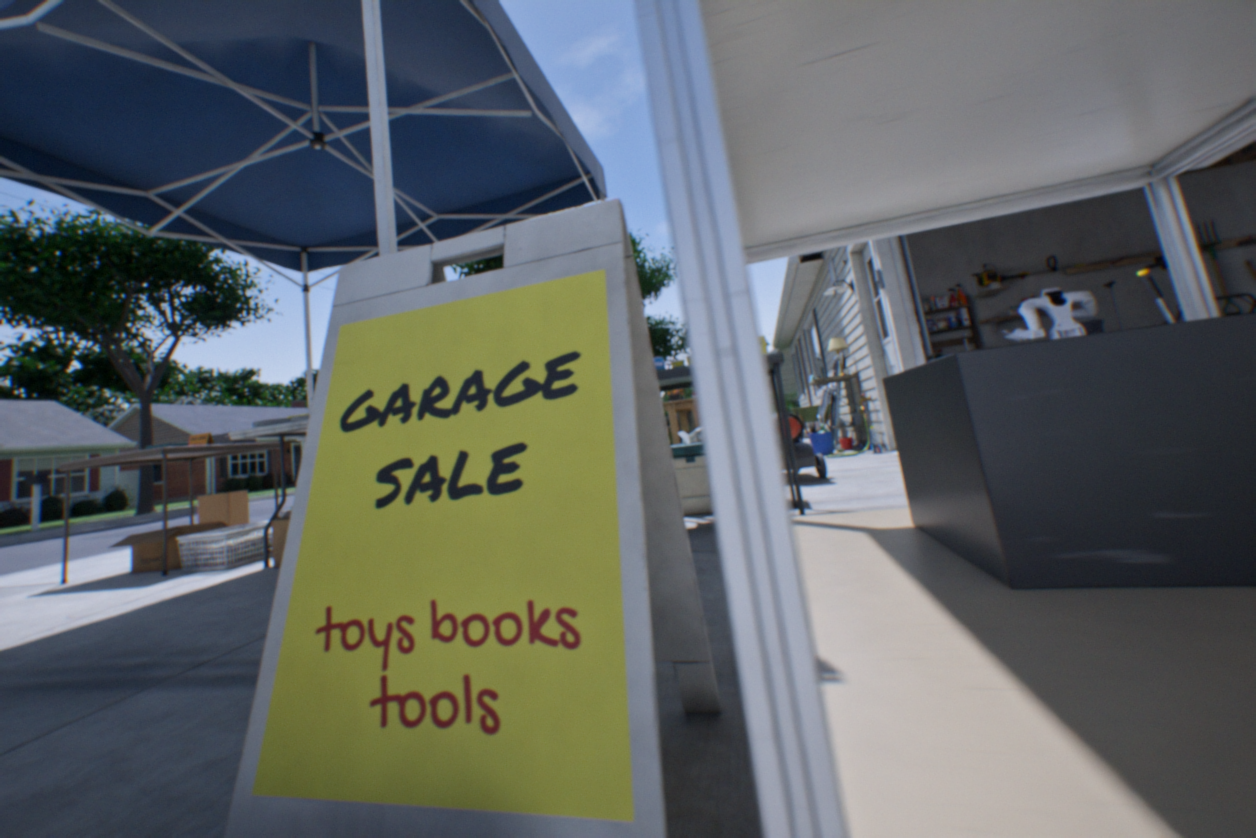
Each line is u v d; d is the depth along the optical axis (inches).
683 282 10.13
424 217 163.15
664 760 30.96
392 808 21.59
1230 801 11.64
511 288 30.19
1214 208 247.63
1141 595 22.76
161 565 134.35
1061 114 33.97
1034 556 24.74
